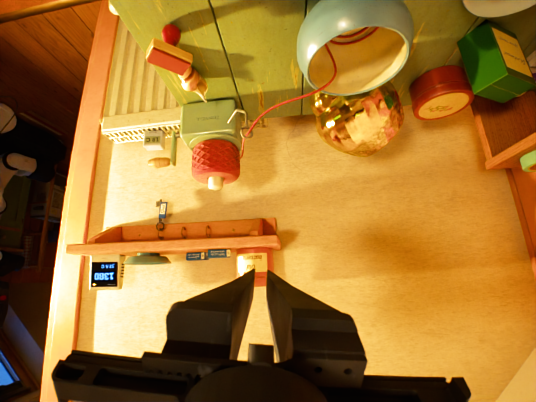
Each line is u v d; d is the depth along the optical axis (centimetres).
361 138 41.7
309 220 67.8
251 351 9.9
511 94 37.6
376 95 39.2
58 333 66.6
